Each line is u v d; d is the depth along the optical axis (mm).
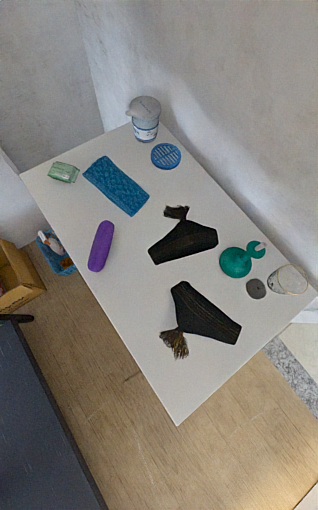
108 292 547
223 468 1041
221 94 504
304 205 486
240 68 433
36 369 943
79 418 1071
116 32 700
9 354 939
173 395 483
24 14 754
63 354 1158
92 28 805
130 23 622
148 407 1103
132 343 513
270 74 394
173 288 541
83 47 938
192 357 510
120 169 649
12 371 919
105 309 534
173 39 529
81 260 570
